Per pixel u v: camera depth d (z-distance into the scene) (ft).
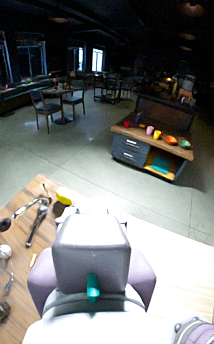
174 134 5.120
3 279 0.869
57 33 10.599
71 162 5.837
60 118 9.140
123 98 15.746
